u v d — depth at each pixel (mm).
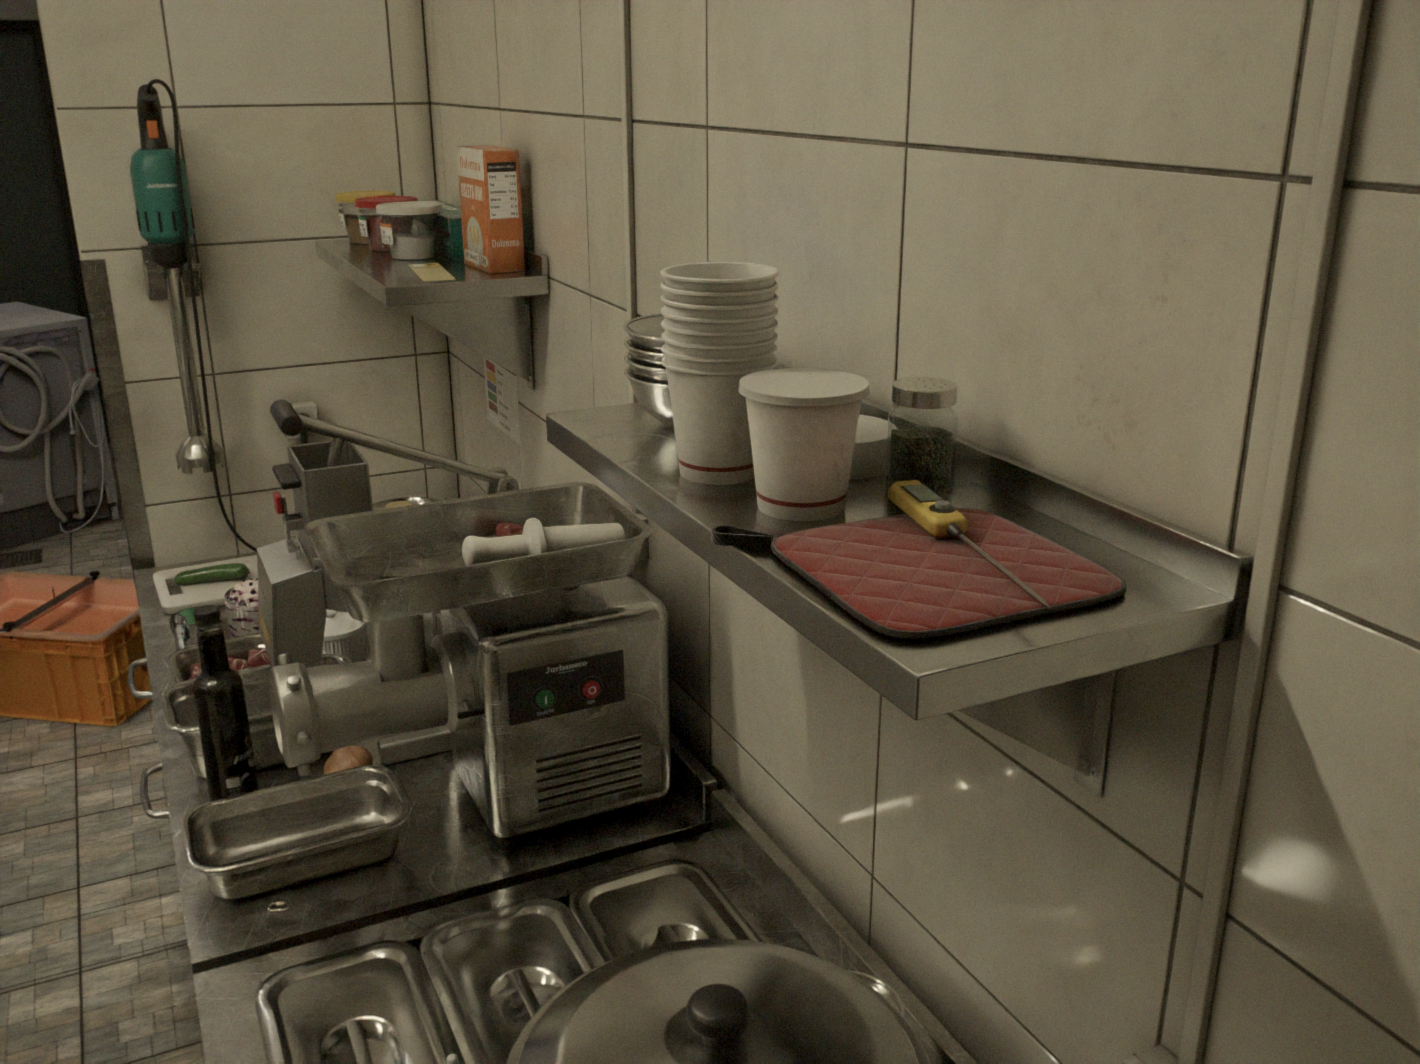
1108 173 889
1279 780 833
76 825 3265
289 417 1655
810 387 958
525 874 1558
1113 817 987
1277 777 834
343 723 1499
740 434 1047
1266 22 754
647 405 1198
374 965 1398
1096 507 934
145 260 2376
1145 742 942
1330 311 745
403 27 2452
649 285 1656
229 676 1613
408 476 2730
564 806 1606
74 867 3091
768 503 984
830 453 957
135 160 2236
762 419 956
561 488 1708
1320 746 799
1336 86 709
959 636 778
